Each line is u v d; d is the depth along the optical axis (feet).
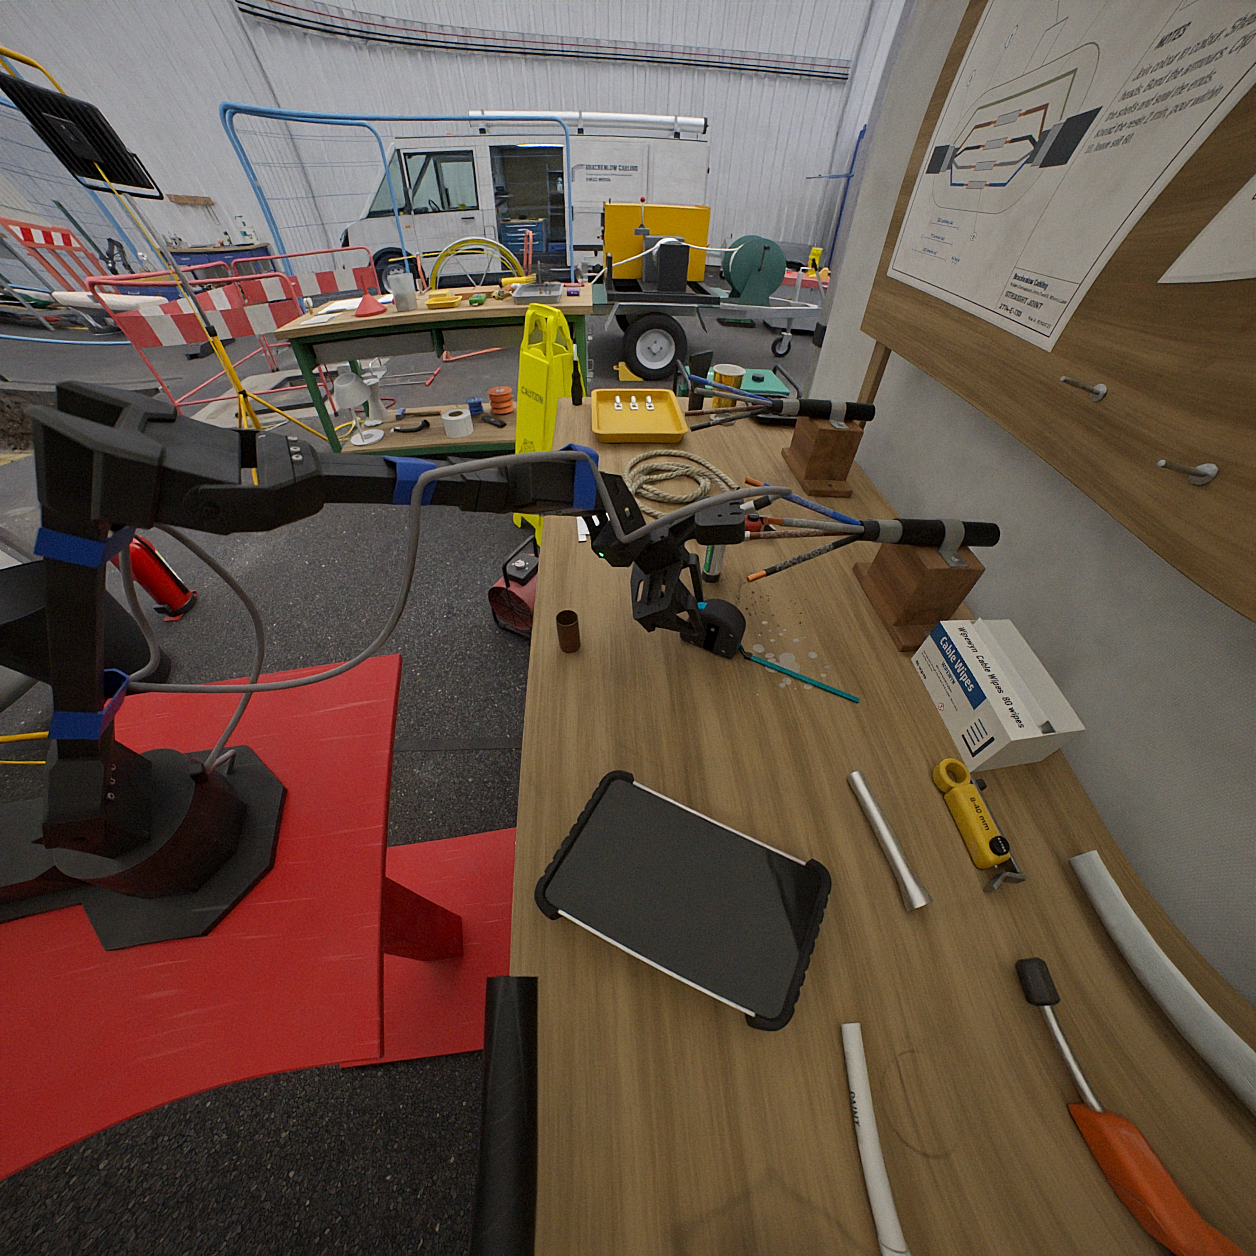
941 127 1.747
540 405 5.530
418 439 7.735
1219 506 0.998
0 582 3.954
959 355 1.875
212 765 1.186
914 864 1.308
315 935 1.133
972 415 2.165
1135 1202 0.794
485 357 13.083
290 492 0.771
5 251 17.606
